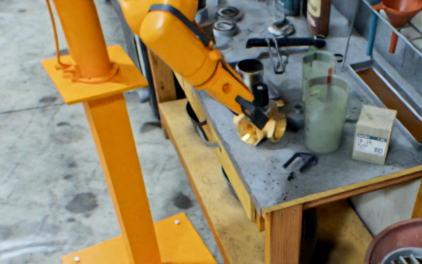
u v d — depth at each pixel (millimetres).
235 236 2135
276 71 1668
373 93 1569
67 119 2954
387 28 1693
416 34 1577
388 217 2016
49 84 3161
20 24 3575
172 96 2718
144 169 2710
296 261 1520
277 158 1407
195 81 1066
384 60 1743
